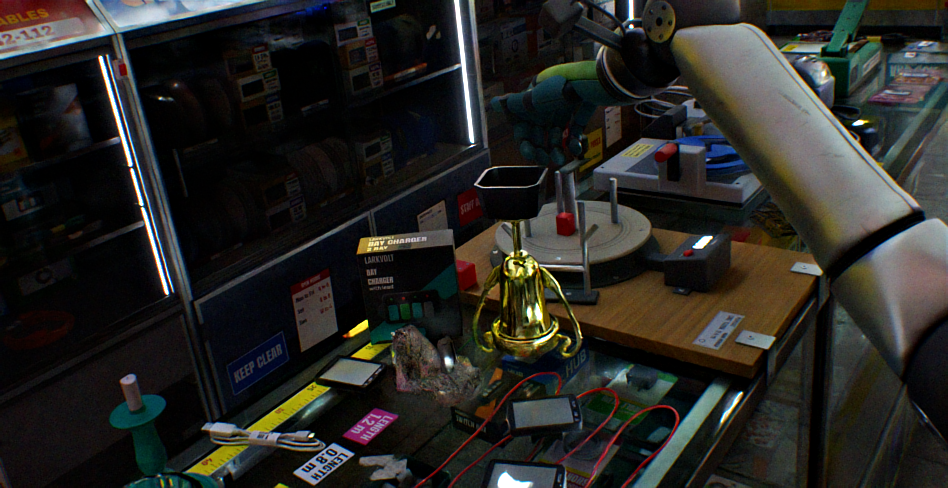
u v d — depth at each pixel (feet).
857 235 1.700
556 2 2.011
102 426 6.372
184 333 6.835
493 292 3.640
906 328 1.616
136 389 2.439
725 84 1.917
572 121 2.693
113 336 6.308
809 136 1.800
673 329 3.192
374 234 8.384
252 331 7.306
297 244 7.649
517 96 2.539
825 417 3.983
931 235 1.640
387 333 3.427
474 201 9.703
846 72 5.920
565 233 3.827
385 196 8.521
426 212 9.006
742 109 1.888
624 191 4.654
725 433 2.753
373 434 2.882
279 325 7.548
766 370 3.025
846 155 1.770
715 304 3.335
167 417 6.832
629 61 2.153
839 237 1.725
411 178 8.834
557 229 3.848
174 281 6.685
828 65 5.976
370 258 3.290
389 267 3.307
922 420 1.628
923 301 1.606
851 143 1.797
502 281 3.091
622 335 3.220
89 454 6.320
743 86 1.890
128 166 6.187
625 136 12.808
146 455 2.495
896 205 1.699
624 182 4.635
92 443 6.327
